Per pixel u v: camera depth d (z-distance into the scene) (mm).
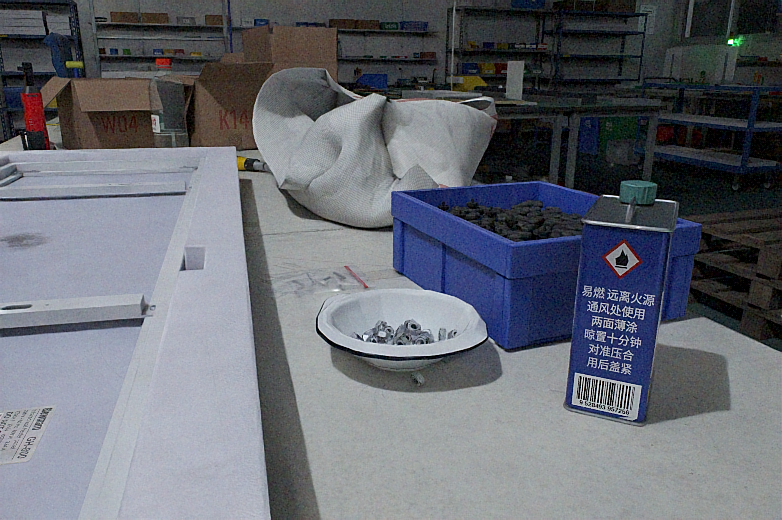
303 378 588
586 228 491
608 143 7053
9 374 503
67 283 714
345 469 456
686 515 411
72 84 1827
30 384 488
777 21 8514
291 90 1552
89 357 533
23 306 587
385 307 688
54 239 893
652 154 4151
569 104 4031
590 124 7639
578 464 464
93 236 910
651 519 408
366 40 8650
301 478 445
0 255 816
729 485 442
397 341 609
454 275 740
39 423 434
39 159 1412
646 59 10152
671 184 5729
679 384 583
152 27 7775
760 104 5894
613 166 6762
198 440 332
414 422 517
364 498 425
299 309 755
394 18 8688
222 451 323
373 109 1131
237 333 465
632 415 513
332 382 581
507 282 624
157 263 788
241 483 298
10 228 951
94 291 689
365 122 1124
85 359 530
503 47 8894
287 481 442
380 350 553
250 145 2176
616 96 7882
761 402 552
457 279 734
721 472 456
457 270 731
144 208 1091
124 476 334
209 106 2068
